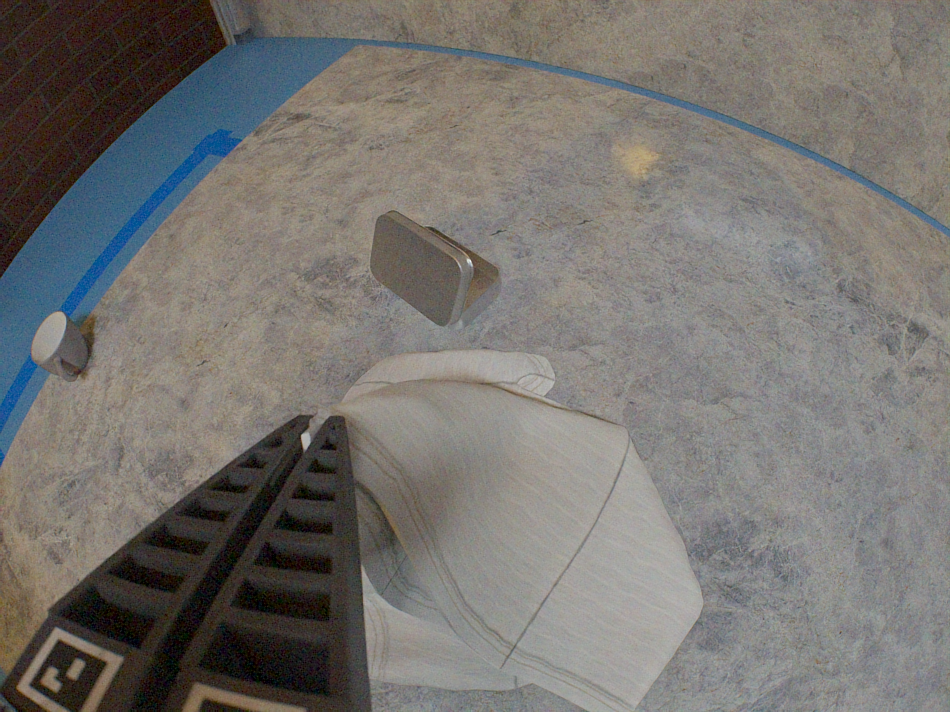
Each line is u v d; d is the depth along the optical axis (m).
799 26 0.379
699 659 0.267
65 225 0.574
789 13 0.374
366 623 0.298
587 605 0.281
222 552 0.081
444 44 0.655
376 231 0.399
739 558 0.298
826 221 0.439
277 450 0.119
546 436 0.318
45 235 0.574
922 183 0.415
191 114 0.661
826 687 0.233
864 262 0.409
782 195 0.460
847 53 0.366
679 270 0.421
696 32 0.463
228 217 0.512
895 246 0.417
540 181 0.488
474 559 0.248
